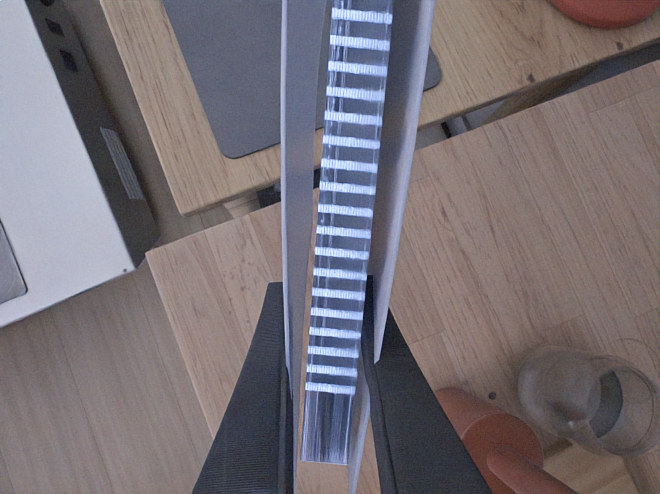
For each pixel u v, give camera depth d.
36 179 0.966
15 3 1.002
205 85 0.457
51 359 1.124
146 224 1.063
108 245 0.961
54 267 0.949
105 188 0.990
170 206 1.182
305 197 0.195
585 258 0.468
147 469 1.113
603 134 0.484
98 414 1.118
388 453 0.078
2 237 0.943
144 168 1.188
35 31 0.998
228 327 0.438
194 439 1.127
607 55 0.494
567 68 0.489
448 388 0.431
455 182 0.468
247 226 0.449
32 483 1.092
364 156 0.090
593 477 0.428
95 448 1.110
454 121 1.204
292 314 0.104
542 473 0.273
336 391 0.104
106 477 1.105
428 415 0.083
